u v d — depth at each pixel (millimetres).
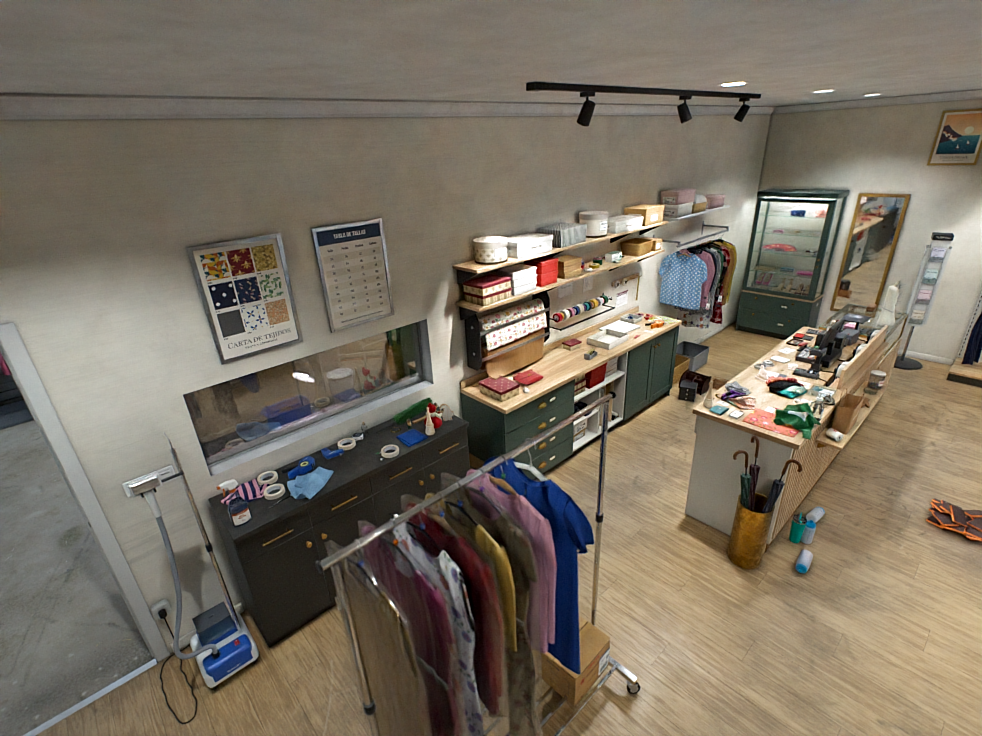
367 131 2886
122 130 2150
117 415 2433
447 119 3224
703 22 1316
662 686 2631
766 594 3119
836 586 3147
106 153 2136
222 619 2799
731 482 3441
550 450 4208
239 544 2588
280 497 2826
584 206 4409
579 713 2528
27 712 2676
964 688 2544
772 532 3346
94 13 950
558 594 1936
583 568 3382
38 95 1903
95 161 2119
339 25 1140
